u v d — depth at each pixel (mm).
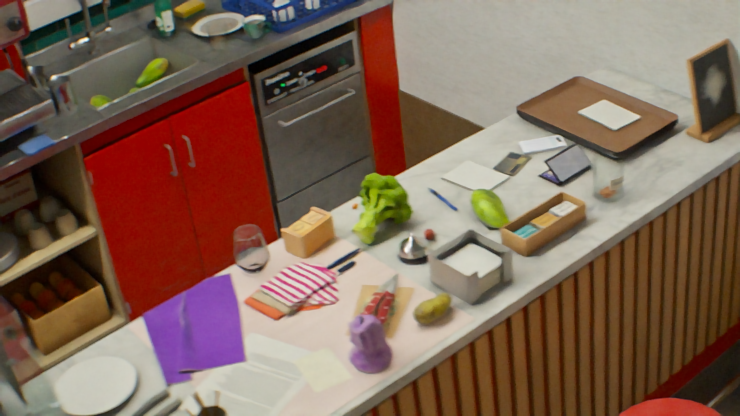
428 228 2819
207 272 4068
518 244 2757
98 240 3704
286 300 2590
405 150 4601
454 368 2583
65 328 3744
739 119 3261
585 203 2857
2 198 3678
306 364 2451
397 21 4266
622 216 2893
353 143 4378
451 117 4281
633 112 3298
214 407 2208
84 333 3815
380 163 4533
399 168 4626
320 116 4198
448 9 4022
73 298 3874
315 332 2542
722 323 3491
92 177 3539
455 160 3139
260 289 2646
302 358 2468
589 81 3436
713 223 3226
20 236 3650
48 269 4026
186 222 3909
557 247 2790
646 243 2971
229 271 2740
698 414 2685
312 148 4229
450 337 2521
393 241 2829
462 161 3133
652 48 3428
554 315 2779
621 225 2860
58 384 2378
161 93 3602
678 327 3284
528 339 2746
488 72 4026
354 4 4118
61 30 3843
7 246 3526
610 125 3223
